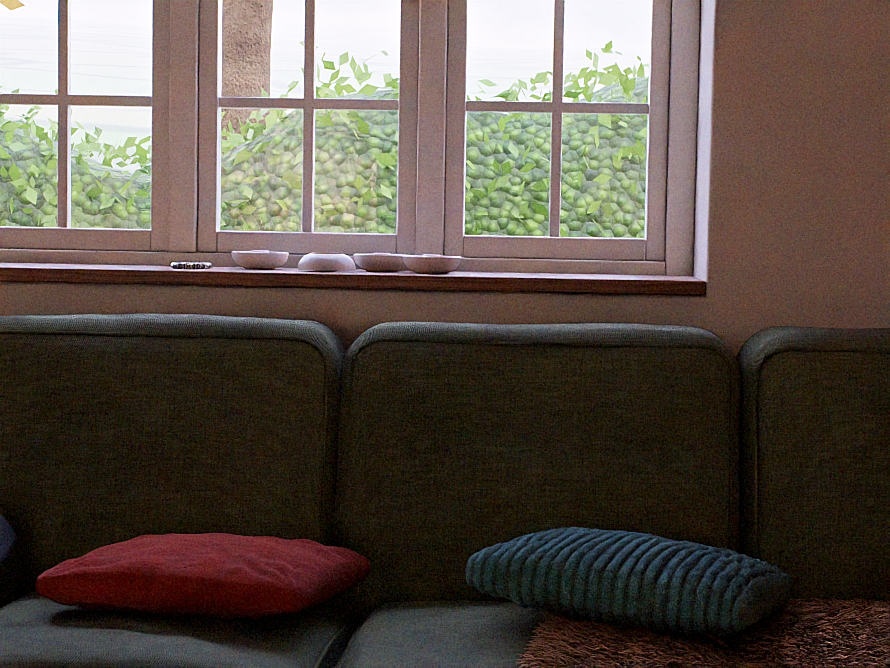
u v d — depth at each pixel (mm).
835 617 2709
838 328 3169
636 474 3017
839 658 2426
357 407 3075
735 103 3255
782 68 3246
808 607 2815
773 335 3110
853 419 3015
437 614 2742
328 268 3338
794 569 2997
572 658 2390
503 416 3042
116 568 2623
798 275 3269
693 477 3018
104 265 3524
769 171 3259
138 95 3601
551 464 3023
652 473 3017
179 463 3050
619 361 3059
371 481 3042
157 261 3590
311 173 3590
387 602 3018
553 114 3558
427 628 2620
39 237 3619
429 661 2437
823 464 3008
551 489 3016
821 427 3018
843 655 2465
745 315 3279
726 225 3270
